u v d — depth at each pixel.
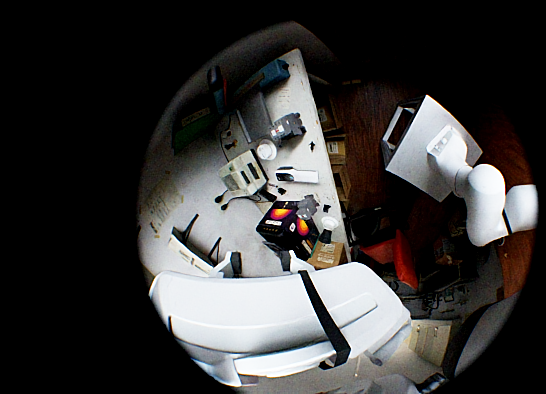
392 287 3.240
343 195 1.275
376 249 1.348
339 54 0.236
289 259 0.113
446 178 0.281
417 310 2.450
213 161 0.462
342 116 0.820
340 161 1.079
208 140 0.374
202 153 0.366
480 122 0.185
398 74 0.395
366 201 1.476
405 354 1.463
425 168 0.424
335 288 0.080
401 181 1.133
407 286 3.110
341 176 1.042
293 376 0.548
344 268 0.106
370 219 1.420
